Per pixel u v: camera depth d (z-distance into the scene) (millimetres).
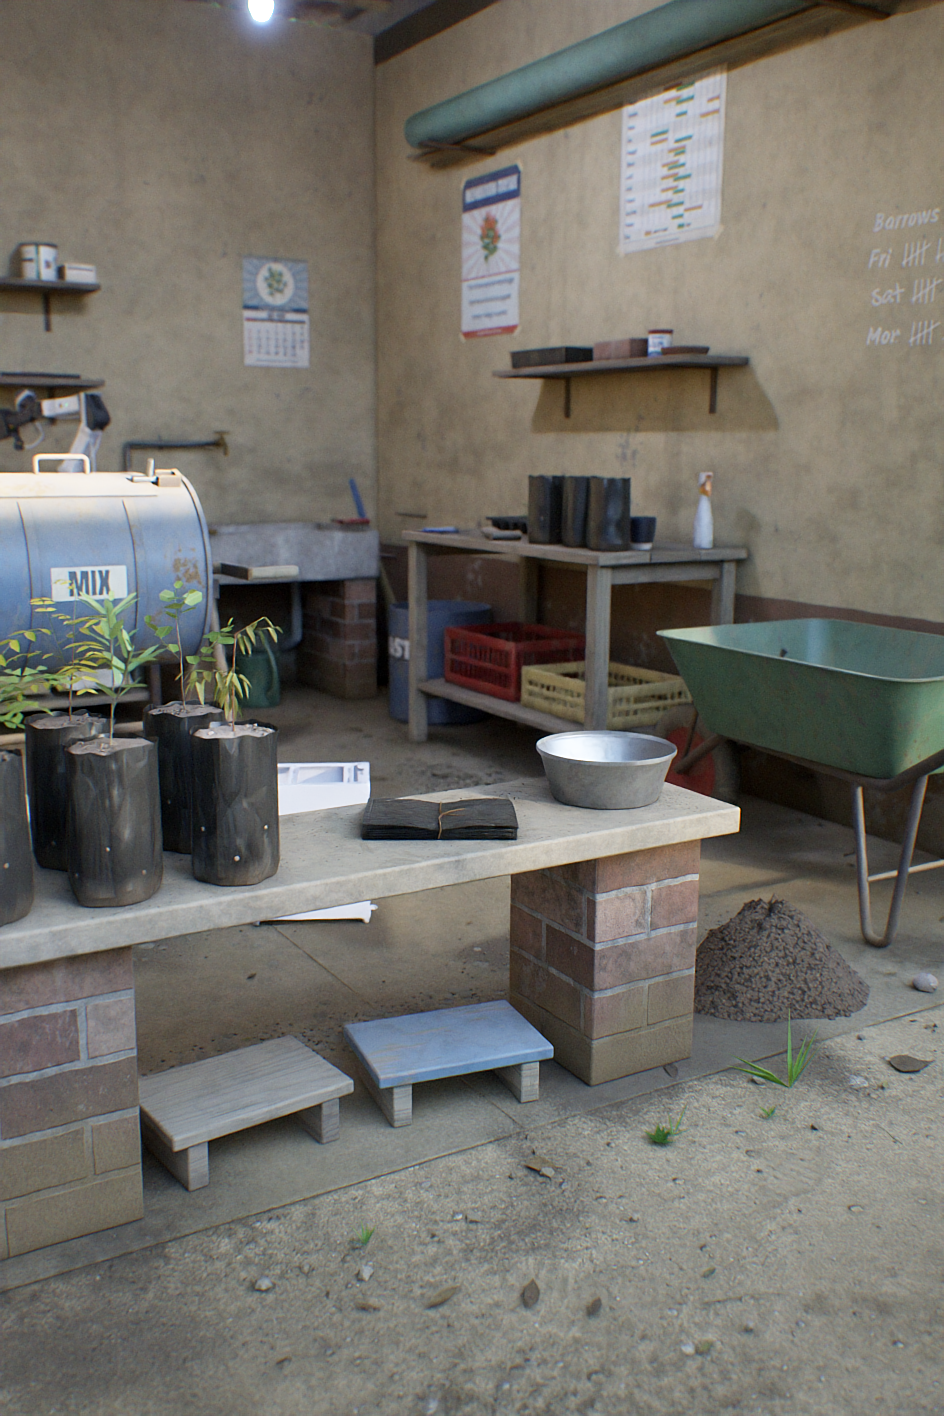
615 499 3753
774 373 3814
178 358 5478
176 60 5272
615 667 4372
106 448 5388
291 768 3027
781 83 3688
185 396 5520
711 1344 1567
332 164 5679
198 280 5466
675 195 4107
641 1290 1675
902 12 3317
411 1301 1650
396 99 5558
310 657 5804
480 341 5164
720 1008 2480
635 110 4234
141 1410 1463
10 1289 1669
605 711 3812
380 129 5701
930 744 2794
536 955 2307
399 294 5691
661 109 4126
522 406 4952
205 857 1787
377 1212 1843
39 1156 1719
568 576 4796
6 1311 1630
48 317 5180
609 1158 1984
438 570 5618
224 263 5510
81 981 1709
